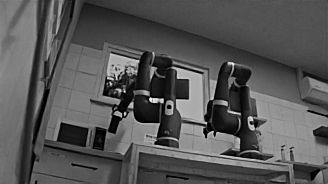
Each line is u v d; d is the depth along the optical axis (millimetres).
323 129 3180
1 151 855
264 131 3049
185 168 1769
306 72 3863
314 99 3512
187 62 3137
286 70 3703
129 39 2997
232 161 1593
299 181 2126
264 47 3490
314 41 3297
